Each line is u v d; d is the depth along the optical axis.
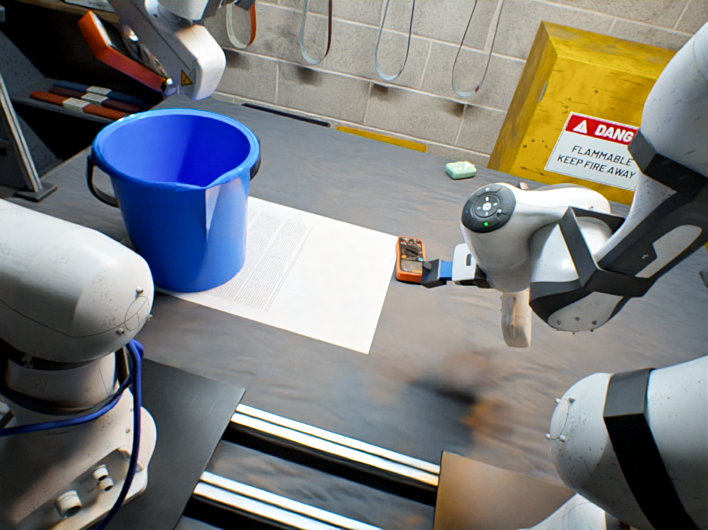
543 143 1.421
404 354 0.851
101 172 1.130
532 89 1.472
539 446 0.751
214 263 0.855
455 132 1.937
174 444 0.627
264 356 0.800
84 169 1.128
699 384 0.296
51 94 1.874
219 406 0.679
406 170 1.371
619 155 1.397
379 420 0.742
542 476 0.712
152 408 0.660
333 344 0.843
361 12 1.709
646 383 0.320
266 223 1.078
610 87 1.280
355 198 1.216
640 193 0.393
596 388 0.343
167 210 0.735
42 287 0.330
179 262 0.821
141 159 0.872
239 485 0.606
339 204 1.183
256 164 0.926
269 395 0.745
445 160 1.458
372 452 0.669
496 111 1.847
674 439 0.291
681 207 0.361
